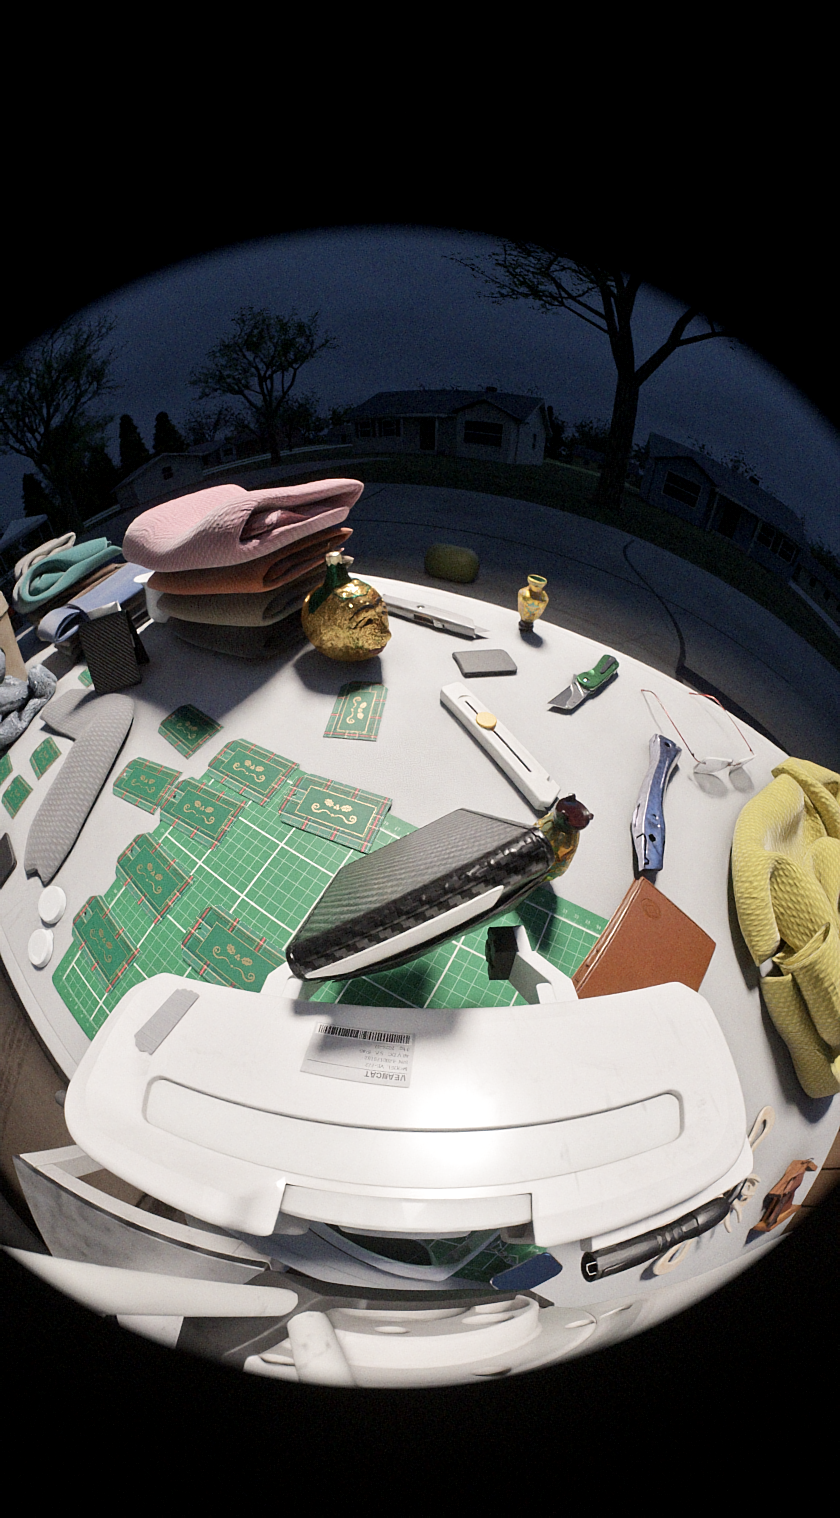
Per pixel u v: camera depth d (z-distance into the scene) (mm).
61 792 277
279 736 325
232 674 385
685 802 273
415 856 126
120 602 428
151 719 353
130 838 270
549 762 300
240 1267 98
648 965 186
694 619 2074
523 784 275
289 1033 84
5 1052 585
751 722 1380
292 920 231
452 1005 198
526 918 226
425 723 328
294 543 341
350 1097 67
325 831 265
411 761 304
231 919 229
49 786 309
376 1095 67
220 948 218
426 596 474
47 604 499
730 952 193
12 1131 379
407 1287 74
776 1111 91
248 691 365
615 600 2060
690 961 182
